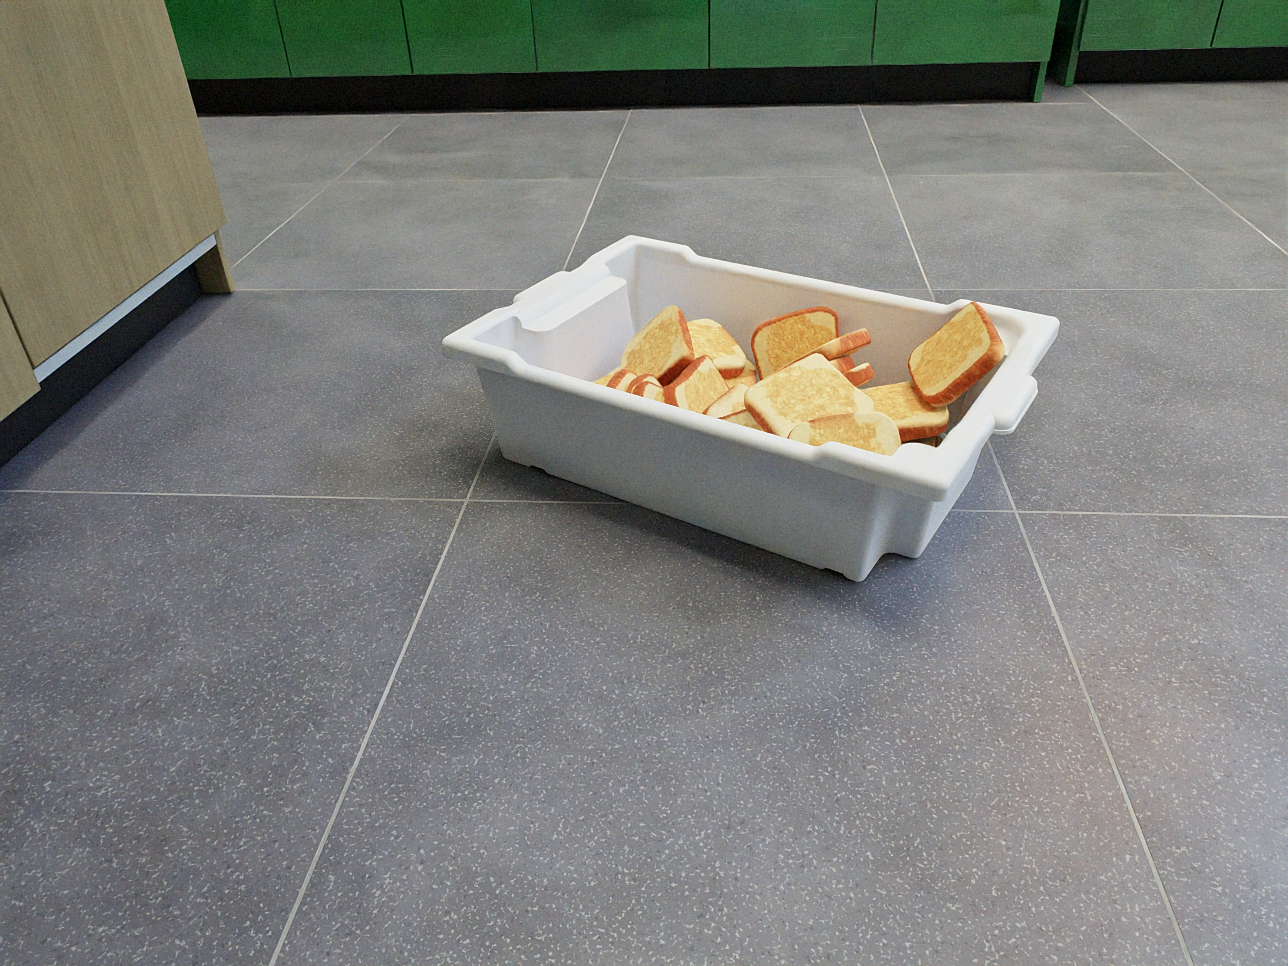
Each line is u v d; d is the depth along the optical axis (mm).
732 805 738
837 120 2420
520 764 778
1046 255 1632
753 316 1238
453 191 2048
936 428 1022
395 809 746
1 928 675
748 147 2246
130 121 1307
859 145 2226
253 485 1132
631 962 638
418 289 1608
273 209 1991
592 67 2518
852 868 690
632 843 713
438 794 756
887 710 811
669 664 865
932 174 2025
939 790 742
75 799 765
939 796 738
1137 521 1013
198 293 1600
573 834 721
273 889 692
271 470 1158
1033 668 844
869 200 1901
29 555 1034
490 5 2456
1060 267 1586
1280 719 787
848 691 830
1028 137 2230
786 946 643
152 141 1357
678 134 2364
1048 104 2476
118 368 1402
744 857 700
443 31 2500
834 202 1899
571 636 899
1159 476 1080
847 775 757
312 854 715
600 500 1081
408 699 841
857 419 943
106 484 1145
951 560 971
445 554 1010
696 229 1800
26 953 659
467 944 653
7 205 1092
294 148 2387
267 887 694
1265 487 1055
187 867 710
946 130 2306
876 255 1659
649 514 1055
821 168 2089
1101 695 816
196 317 1545
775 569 970
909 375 1151
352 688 854
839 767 764
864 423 943
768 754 777
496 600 946
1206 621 885
